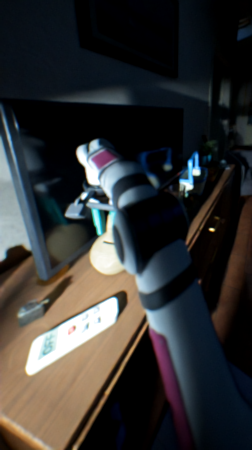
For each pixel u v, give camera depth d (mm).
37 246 357
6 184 442
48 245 376
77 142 407
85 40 553
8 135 293
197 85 1503
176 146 937
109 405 304
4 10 396
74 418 256
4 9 396
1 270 457
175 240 171
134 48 762
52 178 366
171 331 138
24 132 311
